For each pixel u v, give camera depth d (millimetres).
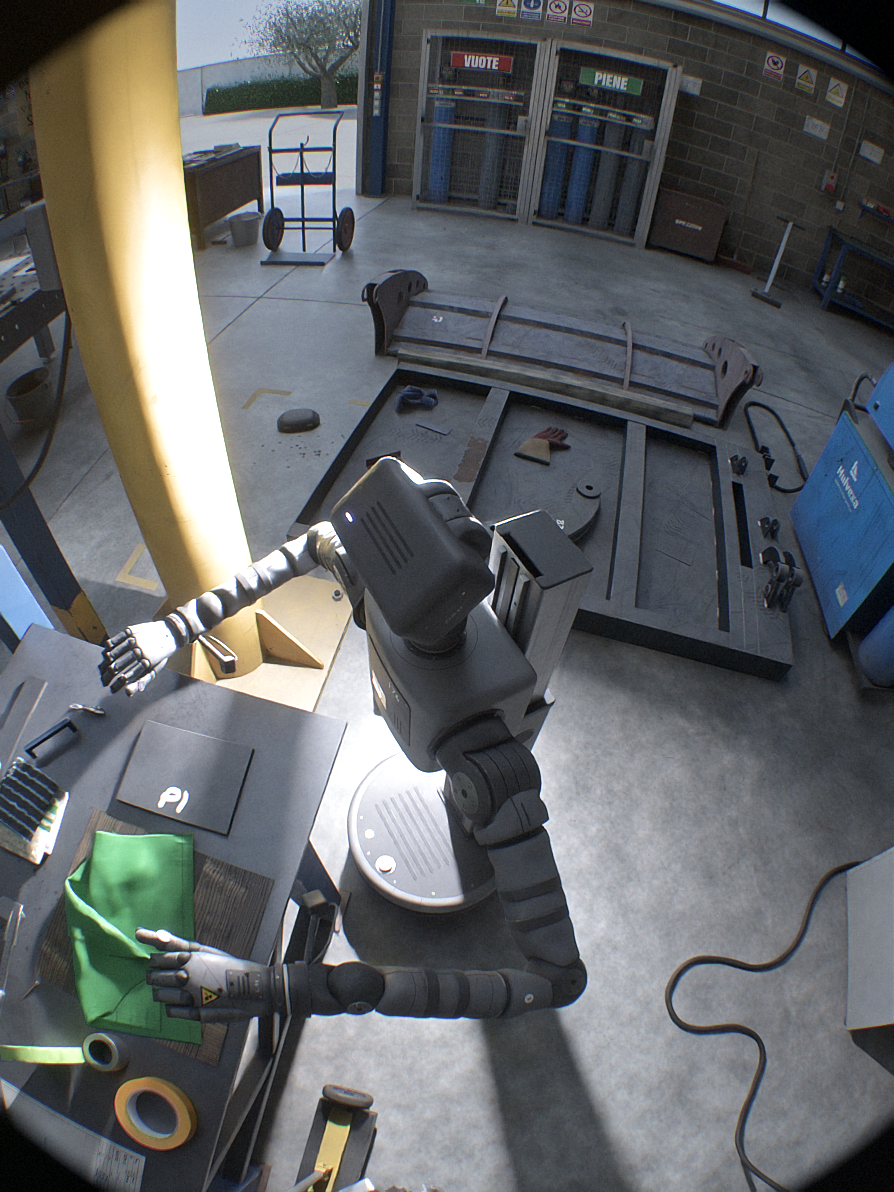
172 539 1362
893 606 1823
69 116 563
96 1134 482
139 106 619
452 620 578
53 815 772
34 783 780
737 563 2236
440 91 4341
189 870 776
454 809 1459
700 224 4691
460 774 693
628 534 2285
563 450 2734
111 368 977
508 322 3266
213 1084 582
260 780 885
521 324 3263
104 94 560
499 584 793
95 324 896
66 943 668
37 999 600
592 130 4394
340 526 621
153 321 943
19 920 666
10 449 1206
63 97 531
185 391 1107
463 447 2687
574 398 2840
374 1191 683
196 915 738
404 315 3265
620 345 3220
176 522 1325
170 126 708
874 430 2023
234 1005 473
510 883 655
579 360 3136
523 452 2670
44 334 3003
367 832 1426
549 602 728
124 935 688
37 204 756
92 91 544
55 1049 490
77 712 914
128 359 971
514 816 663
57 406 1100
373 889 1450
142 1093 549
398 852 1403
